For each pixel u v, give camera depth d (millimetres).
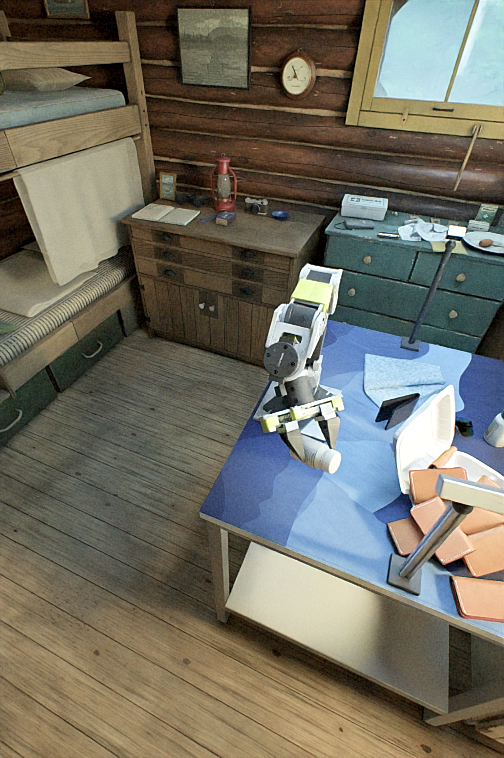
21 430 2068
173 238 2092
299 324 648
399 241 1743
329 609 1252
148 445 2013
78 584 1501
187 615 1430
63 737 1176
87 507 1744
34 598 1461
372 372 1172
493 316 1778
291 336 705
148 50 2077
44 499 1769
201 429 2103
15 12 2232
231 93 2046
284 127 2042
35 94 1882
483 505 510
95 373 2425
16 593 1472
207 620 1420
